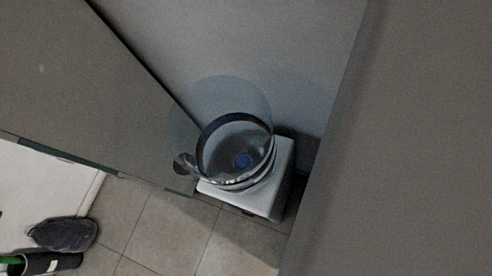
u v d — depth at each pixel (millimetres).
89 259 2002
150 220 2006
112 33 864
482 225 55
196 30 719
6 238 1589
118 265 1948
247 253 1810
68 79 772
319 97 810
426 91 65
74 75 785
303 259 59
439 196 58
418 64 67
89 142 911
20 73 652
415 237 56
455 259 54
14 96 655
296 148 1388
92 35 800
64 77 759
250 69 806
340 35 545
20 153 1515
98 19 803
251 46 694
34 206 1694
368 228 58
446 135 61
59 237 1767
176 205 2004
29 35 645
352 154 64
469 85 64
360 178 62
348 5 472
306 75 725
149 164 1286
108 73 897
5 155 1445
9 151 1458
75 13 733
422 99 65
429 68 67
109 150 1010
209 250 1862
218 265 1821
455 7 70
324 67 663
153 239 1958
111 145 1012
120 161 1086
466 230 55
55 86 742
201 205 1969
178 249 1903
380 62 70
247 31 643
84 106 849
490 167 58
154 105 1183
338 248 58
